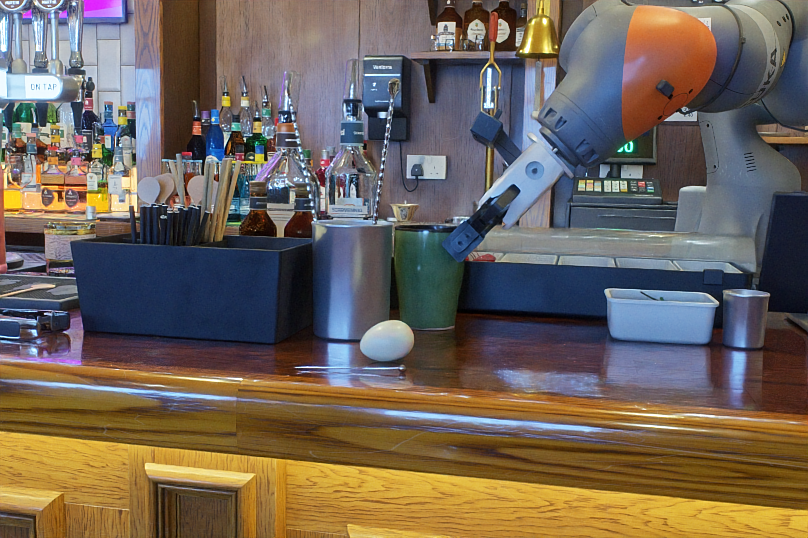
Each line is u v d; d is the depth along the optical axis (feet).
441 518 2.797
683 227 5.747
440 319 3.380
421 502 2.805
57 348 2.924
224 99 10.797
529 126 9.185
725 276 3.543
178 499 2.901
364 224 3.374
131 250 3.113
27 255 5.665
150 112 10.086
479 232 3.245
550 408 2.368
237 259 3.031
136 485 2.910
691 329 3.207
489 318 3.690
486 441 2.383
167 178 3.610
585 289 3.672
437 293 3.349
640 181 8.817
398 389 2.491
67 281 4.233
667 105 3.184
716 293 3.561
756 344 3.154
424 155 10.410
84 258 3.160
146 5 9.949
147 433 2.613
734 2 3.751
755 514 2.586
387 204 10.690
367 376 2.635
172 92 10.350
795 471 2.218
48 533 3.056
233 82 10.937
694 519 2.626
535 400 2.408
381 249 3.145
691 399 2.454
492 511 2.758
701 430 2.269
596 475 2.337
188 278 3.087
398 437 2.436
